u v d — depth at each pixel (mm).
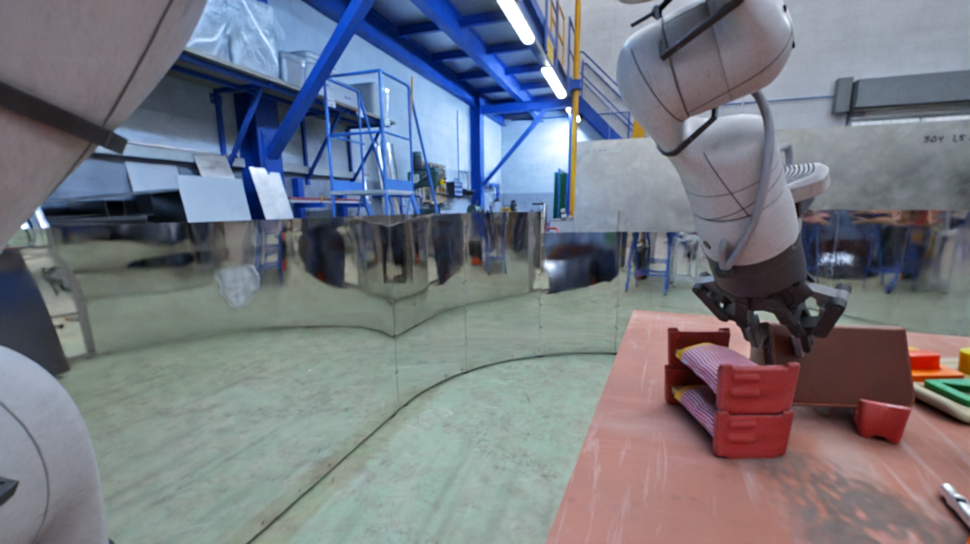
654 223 3719
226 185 3084
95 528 174
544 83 8534
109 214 2696
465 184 9091
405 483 1713
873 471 379
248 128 3848
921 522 317
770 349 465
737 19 243
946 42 8296
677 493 353
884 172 3189
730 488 359
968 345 711
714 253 376
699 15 263
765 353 472
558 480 1722
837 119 9046
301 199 4326
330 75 3818
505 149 11407
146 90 121
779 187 326
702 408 442
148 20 108
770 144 297
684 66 271
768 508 335
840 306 370
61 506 162
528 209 11499
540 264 3004
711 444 425
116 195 2598
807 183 365
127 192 2884
